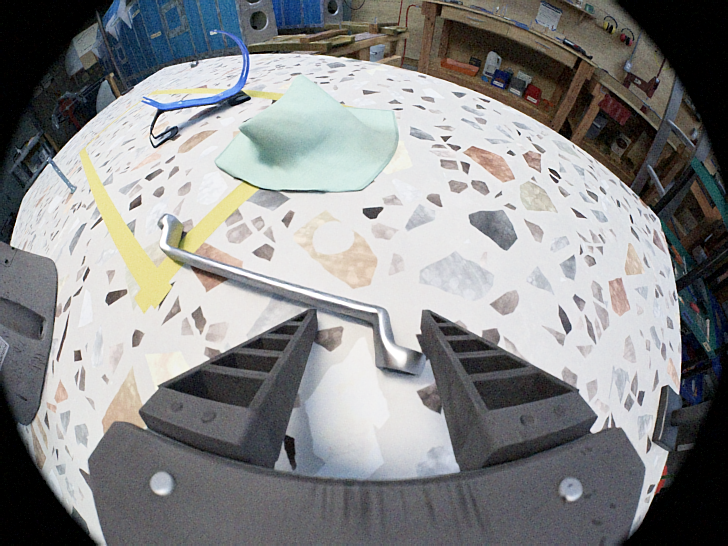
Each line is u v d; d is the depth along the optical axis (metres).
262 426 0.057
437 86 0.316
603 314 0.144
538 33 0.894
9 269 0.071
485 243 0.171
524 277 0.159
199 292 0.150
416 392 0.126
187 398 0.055
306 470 0.105
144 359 0.126
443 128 0.246
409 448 0.111
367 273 0.159
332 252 0.165
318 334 0.140
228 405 0.056
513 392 0.069
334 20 0.826
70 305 0.138
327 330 0.141
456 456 0.062
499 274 0.160
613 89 0.817
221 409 0.054
